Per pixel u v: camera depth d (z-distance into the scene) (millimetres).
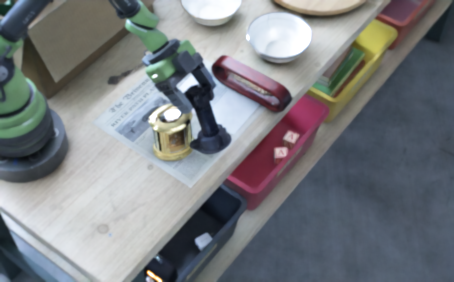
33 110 1368
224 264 2021
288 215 2398
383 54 2409
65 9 1470
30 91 1379
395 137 2602
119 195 1440
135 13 1287
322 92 2338
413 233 2361
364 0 1755
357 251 2319
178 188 1452
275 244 2331
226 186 1990
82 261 1350
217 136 1418
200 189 1451
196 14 1743
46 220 1403
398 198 2443
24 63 1525
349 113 2360
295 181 2194
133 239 1380
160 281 1910
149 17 1310
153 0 1645
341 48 1709
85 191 1445
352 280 2256
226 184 2080
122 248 1368
